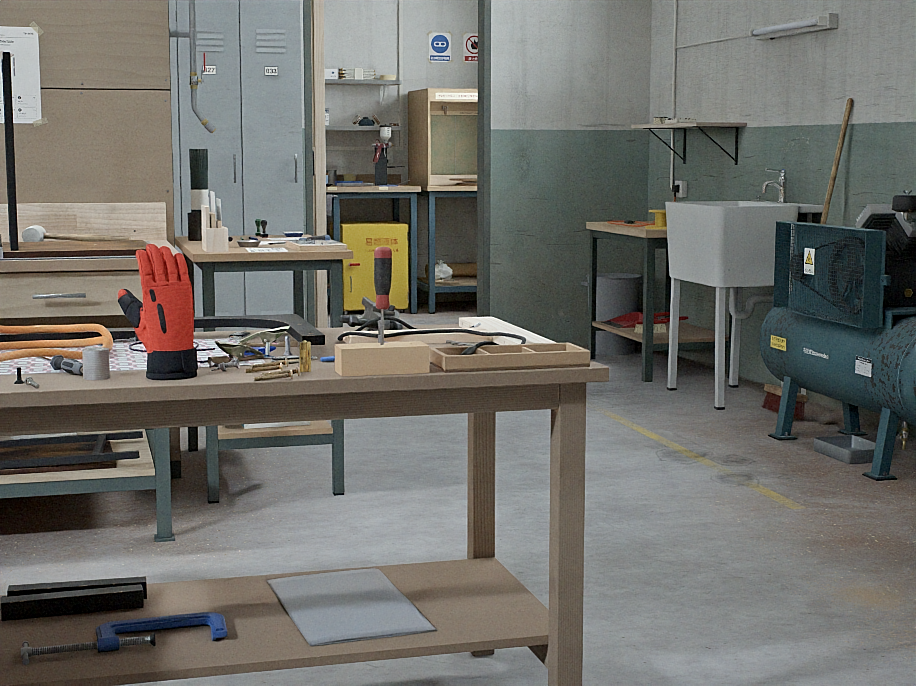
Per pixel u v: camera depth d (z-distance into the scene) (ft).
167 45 14.787
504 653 10.084
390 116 32.139
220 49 21.810
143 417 7.405
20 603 8.601
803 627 10.643
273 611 8.776
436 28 32.149
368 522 13.619
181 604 8.909
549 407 8.001
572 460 8.071
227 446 14.305
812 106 19.762
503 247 24.969
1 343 8.512
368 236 30.450
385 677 9.622
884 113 18.013
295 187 22.408
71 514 13.899
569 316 25.472
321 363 8.076
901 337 15.098
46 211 14.588
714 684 9.505
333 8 31.476
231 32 21.828
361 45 31.750
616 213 25.446
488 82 24.488
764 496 14.667
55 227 14.633
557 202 25.123
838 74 19.062
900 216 15.503
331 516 13.840
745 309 20.412
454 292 33.096
